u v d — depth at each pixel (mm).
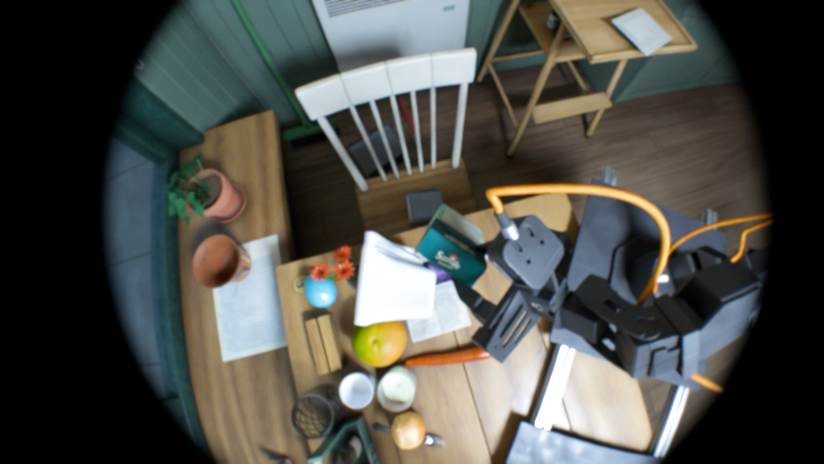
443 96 1669
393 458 526
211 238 690
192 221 800
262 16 1013
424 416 552
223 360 689
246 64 1186
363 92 686
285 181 1507
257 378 679
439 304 616
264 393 669
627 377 569
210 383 670
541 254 226
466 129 1604
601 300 237
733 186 1517
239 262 671
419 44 1268
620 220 635
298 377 570
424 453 530
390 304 454
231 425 640
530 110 1253
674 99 1692
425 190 1009
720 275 196
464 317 609
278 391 671
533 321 304
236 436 632
